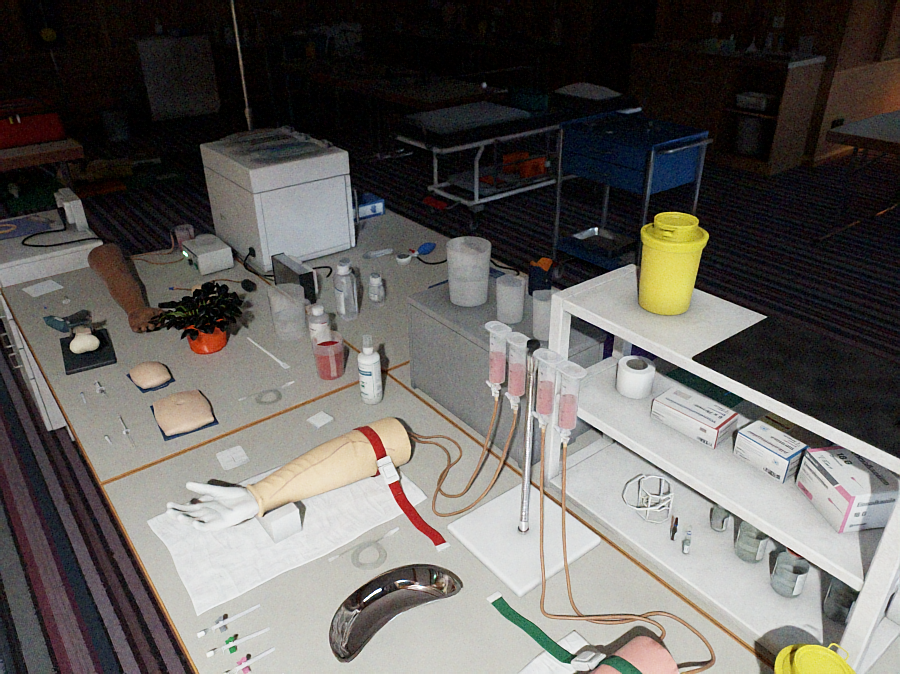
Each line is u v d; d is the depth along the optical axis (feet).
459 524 4.645
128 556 7.760
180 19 26.793
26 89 24.667
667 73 20.936
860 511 3.462
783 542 3.541
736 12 20.602
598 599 4.193
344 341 6.963
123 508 4.926
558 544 4.480
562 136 12.470
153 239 16.039
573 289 4.406
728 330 3.923
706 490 3.840
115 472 5.262
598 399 4.564
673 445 4.142
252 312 7.499
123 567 7.624
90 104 26.039
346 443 4.929
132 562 7.684
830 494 3.550
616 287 4.422
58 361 6.674
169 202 18.307
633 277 4.548
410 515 4.815
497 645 3.931
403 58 33.224
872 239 15.432
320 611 4.146
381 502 4.929
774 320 3.996
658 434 4.235
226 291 6.879
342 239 8.796
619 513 4.676
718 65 19.580
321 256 8.713
